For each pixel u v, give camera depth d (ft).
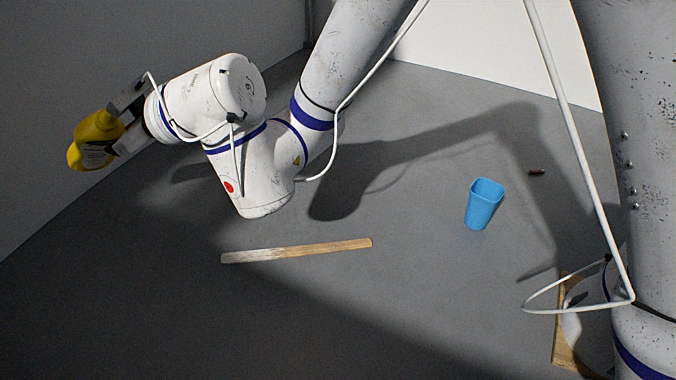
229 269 2.144
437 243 2.306
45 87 2.089
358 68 1.474
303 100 1.693
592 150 3.145
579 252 2.217
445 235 2.358
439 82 4.153
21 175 2.102
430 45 4.328
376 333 1.840
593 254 2.198
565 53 3.585
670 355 0.687
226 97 1.398
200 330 1.830
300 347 1.778
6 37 1.730
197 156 3.024
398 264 2.183
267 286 2.059
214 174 2.837
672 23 0.419
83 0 2.110
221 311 1.925
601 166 2.953
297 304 1.972
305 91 1.656
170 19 2.887
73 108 2.351
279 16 4.275
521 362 1.680
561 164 2.963
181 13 2.968
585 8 0.545
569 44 3.505
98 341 1.726
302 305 1.967
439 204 2.582
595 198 0.660
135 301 1.942
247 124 1.532
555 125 3.474
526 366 1.661
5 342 1.637
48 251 2.184
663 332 0.717
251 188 1.640
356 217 2.485
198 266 2.155
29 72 1.944
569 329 1.695
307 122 1.772
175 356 1.707
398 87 4.025
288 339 1.811
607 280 1.524
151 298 1.965
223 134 1.514
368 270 2.150
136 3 2.520
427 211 2.528
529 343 1.757
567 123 0.598
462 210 2.535
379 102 3.743
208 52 3.451
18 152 2.038
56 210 2.449
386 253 2.248
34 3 1.809
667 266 0.637
